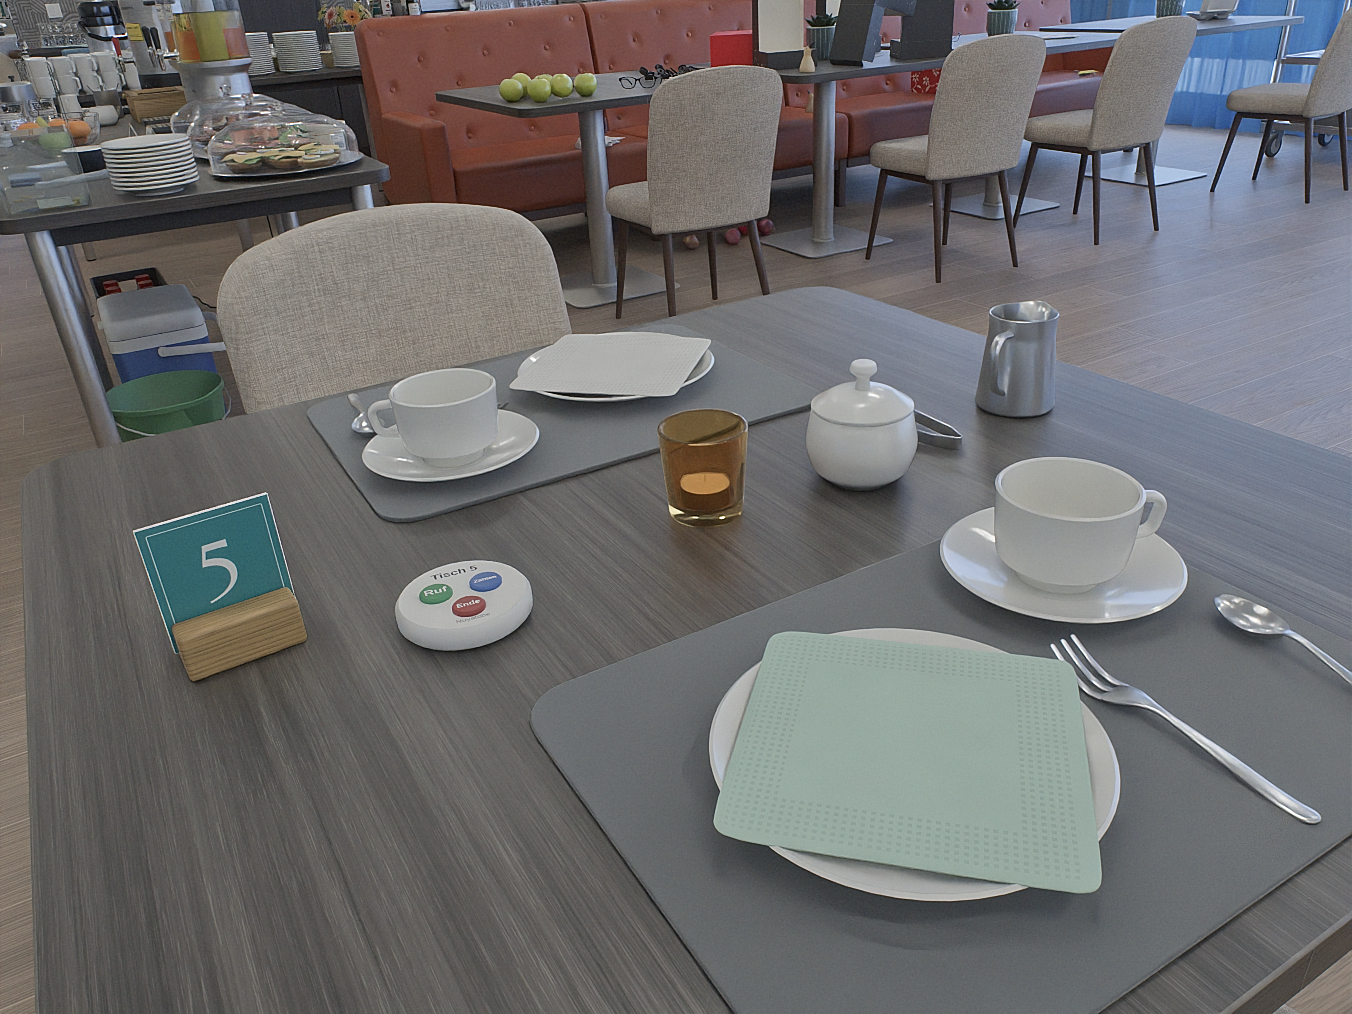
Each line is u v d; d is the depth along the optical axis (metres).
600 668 0.599
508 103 3.405
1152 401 0.904
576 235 4.965
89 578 0.726
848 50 3.937
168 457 0.911
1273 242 4.171
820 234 4.531
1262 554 0.671
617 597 0.667
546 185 4.359
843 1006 0.393
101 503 0.835
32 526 0.804
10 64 10.495
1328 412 2.666
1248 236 4.275
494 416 0.835
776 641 0.572
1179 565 0.625
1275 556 0.668
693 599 0.660
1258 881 0.434
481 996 0.410
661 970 0.416
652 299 3.922
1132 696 0.535
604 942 0.429
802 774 0.477
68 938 0.446
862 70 3.823
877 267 4.157
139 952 0.438
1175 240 4.281
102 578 0.725
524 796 0.509
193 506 0.820
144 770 0.541
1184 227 4.467
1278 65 5.586
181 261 4.925
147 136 2.219
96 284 3.508
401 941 0.435
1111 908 0.426
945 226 4.365
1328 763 0.494
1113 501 0.641
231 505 0.605
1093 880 0.414
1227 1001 0.390
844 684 0.535
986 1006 0.389
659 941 0.428
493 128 4.695
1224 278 3.766
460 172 4.172
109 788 0.530
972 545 0.668
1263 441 0.821
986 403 0.897
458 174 4.167
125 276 3.546
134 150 2.081
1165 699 0.542
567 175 4.390
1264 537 0.690
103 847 0.493
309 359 1.284
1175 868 0.443
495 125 4.697
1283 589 0.634
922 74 5.533
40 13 6.693
